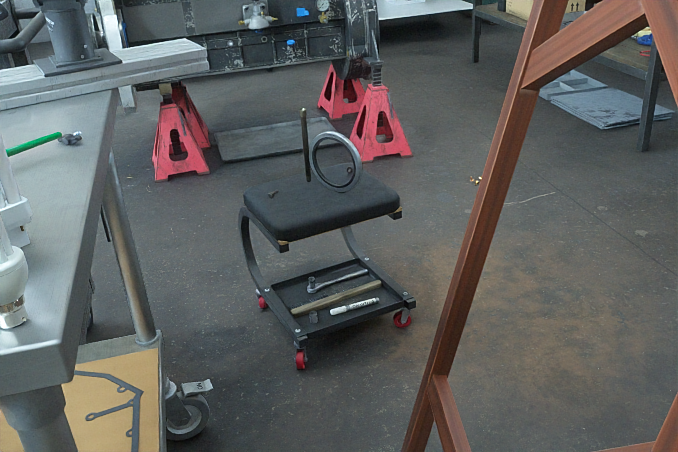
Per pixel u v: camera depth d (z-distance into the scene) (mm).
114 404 1264
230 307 2073
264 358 1840
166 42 1276
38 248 644
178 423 1550
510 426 1557
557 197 2603
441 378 1176
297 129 3508
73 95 1126
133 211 2746
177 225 2604
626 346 1784
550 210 2509
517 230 2389
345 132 3427
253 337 1928
